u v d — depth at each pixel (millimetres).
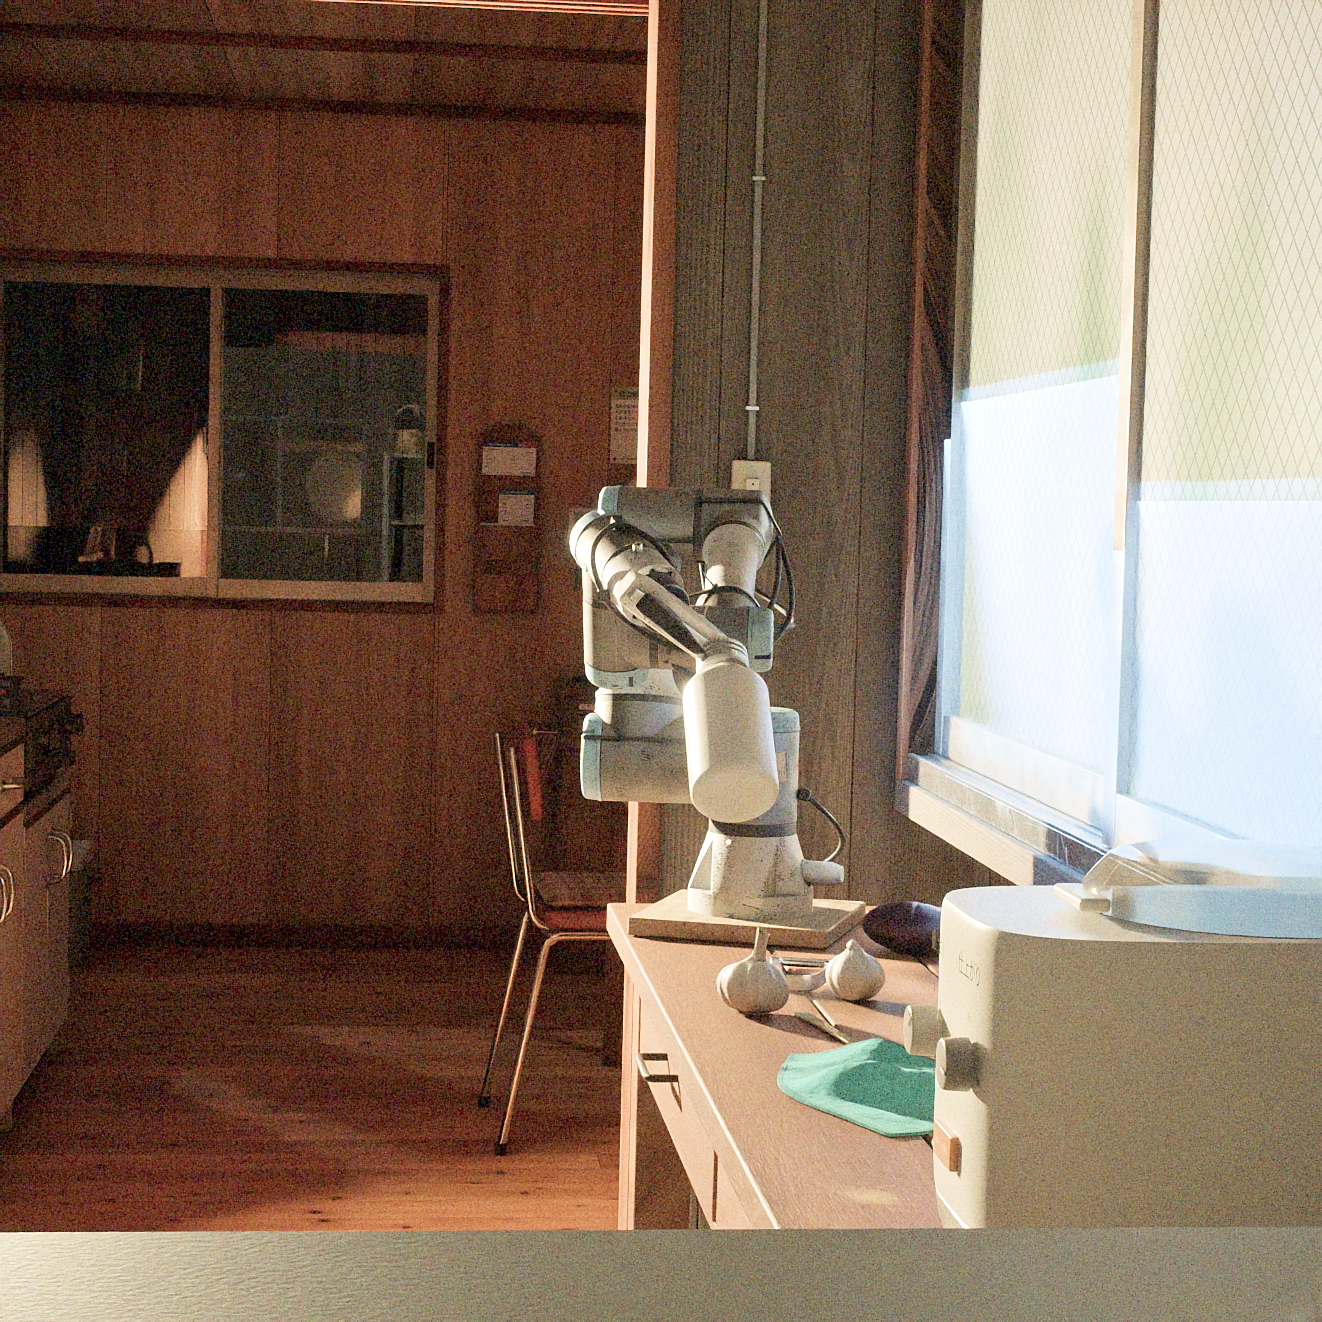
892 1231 298
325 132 6803
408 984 6434
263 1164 4655
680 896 2653
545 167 6872
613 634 2397
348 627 6897
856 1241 293
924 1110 1779
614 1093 5294
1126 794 2213
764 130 3088
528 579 6887
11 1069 4728
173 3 5504
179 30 5821
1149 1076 1326
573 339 6911
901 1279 279
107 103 6740
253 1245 285
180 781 6876
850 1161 1659
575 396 6922
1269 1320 268
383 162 6825
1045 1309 270
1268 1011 1330
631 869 3177
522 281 6886
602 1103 5202
